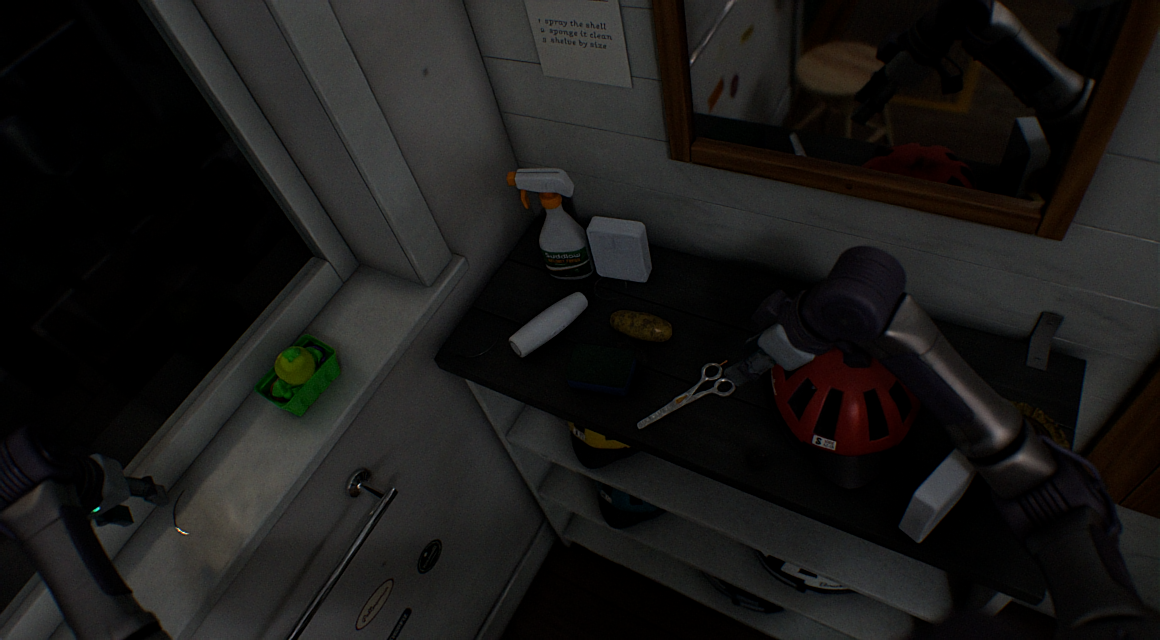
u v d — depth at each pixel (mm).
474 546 1531
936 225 895
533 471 1544
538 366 1101
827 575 1095
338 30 823
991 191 800
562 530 1799
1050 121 700
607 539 1771
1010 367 926
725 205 1070
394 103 958
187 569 892
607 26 916
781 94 850
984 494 833
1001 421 648
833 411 946
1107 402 967
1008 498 669
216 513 937
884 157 843
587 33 942
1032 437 649
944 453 876
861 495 867
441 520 1379
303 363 949
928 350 636
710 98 911
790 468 910
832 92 811
